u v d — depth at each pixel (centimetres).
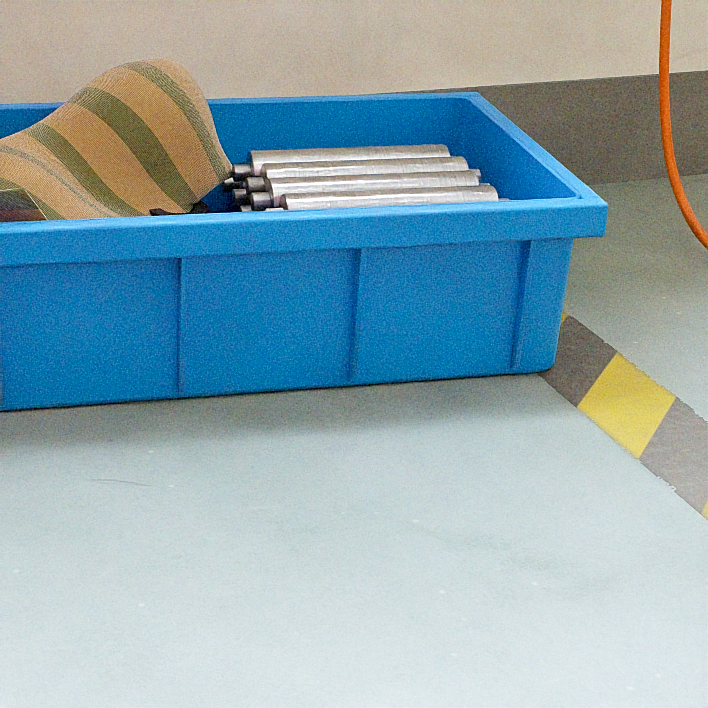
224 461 99.1
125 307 102.2
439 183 114.5
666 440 104.0
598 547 91.9
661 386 111.3
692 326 121.5
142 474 97.1
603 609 86.2
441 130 128.8
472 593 87.0
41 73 126.9
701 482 99.1
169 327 103.6
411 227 103.4
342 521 93.2
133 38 128.6
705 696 79.7
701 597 87.7
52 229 97.5
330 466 99.1
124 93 113.8
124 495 94.8
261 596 85.8
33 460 98.1
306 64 135.3
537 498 96.7
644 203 146.7
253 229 100.7
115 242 98.7
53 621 82.9
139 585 86.2
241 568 88.2
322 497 95.6
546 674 80.7
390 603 85.8
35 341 101.7
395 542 91.4
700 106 152.0
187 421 103.6
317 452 100.7
